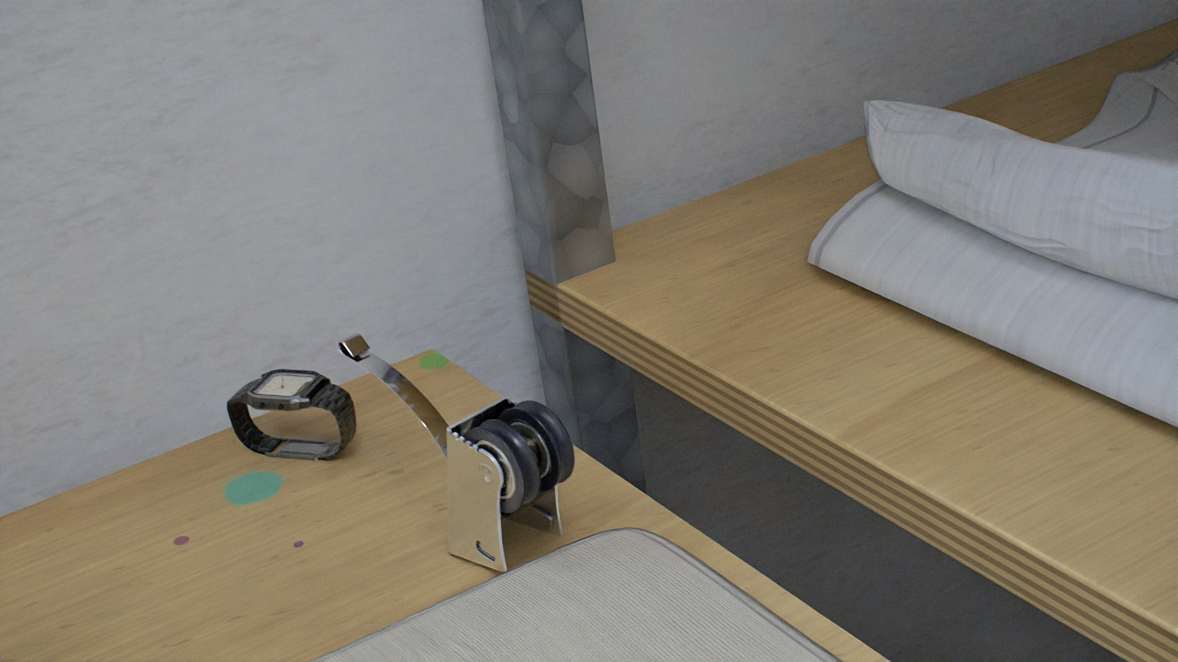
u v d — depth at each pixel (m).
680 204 0.844
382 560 0.628
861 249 0.710
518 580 0.598
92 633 0.611
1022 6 0.921
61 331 0.701
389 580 0.616
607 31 0.791
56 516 0.684
